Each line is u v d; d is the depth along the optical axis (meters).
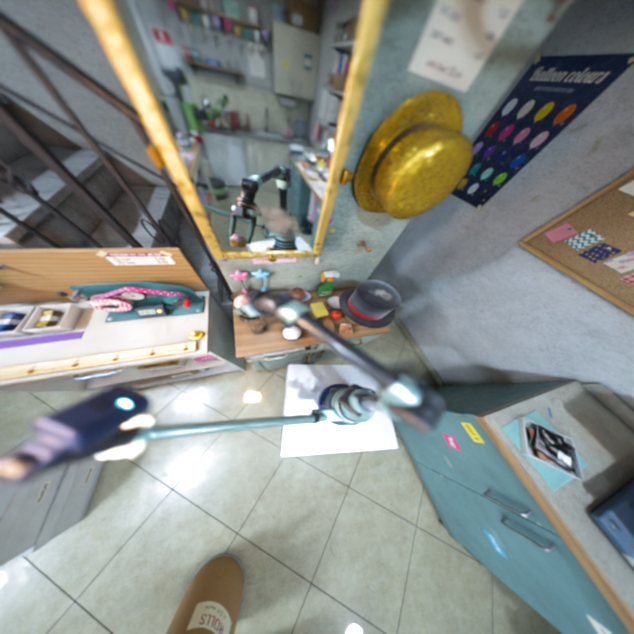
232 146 0.318
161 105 0.260
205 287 0.807
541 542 0.589
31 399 1.127
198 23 0.211
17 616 0.718
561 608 0.572
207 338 0.697
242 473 1.068
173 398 1.244
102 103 0.777
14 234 0.494
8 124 0.333
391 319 0.806
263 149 0.331
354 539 0.977
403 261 1.733
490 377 1.205
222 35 0.221
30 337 0.601
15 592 0.747
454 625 0.859
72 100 0.755
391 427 0.697
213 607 0.667
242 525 0.948
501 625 0.879
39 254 0.510
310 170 0.380
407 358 1.730
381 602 0.867
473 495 0.793
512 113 0.888
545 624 0.901
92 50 0.666
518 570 0.674
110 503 0.925
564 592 0.557
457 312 1.332
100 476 0.976
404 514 1.066
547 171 0.821
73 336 0.623
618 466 0.635
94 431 0.189
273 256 0.560
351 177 0.406
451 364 1.458
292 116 0.299
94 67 0.697
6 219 0.510
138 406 0.227
